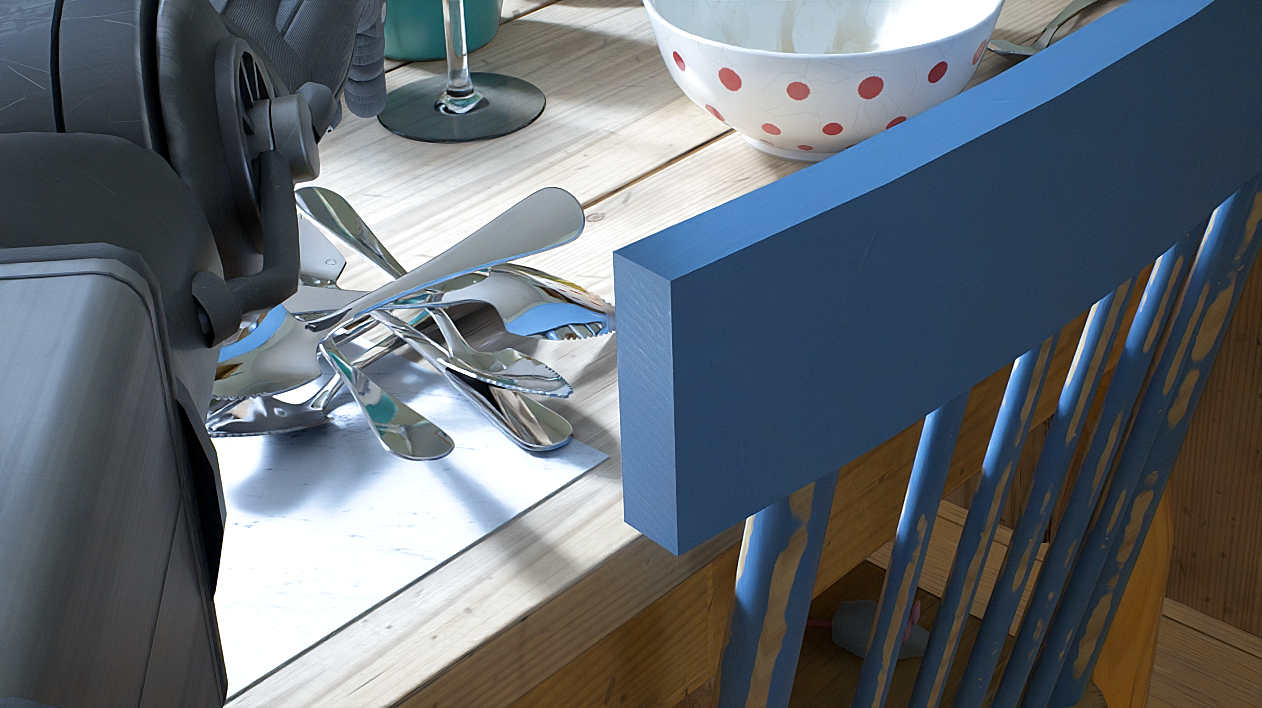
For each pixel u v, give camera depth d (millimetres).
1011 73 603
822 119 800
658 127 883
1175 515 1183
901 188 548
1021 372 668
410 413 633
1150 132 642
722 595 780
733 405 535
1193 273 791
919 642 1014
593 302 728
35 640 188
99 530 213
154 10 340
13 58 328
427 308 700
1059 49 618
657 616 726
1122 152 631
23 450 211
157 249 294
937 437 634
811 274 536
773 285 527
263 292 308
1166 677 1700
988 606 797
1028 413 678
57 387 222
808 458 565
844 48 903
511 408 674
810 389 554
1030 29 964
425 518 634
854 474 826
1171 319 808
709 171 843
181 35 334
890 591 682
